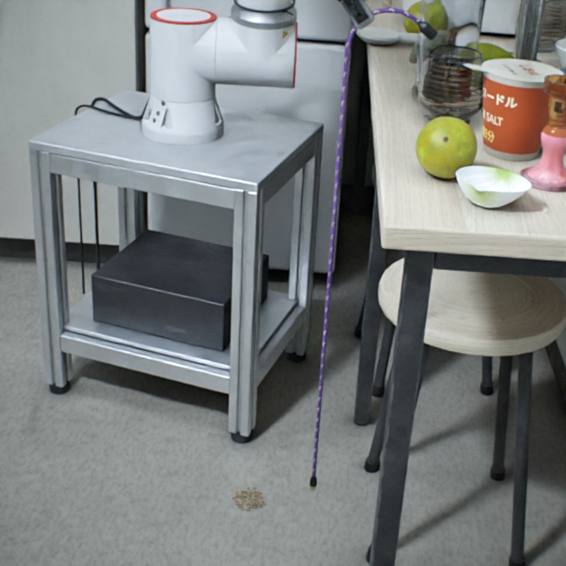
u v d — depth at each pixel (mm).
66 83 2183
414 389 1122
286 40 1687
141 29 2190
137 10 2129
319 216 2319
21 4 2107
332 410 1950
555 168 1126
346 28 2122
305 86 2181
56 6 2108
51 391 1937
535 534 1664
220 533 1617
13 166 2273
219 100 2199
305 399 1978
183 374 1812
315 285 2416
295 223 1959
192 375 1806
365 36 1653
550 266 1049
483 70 1167
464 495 1744
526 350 1392
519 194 1041
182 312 1826
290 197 2299
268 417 1915
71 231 2343
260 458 1800
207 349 1840
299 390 2005
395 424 1144
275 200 2303
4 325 2153
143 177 1666
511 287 1514
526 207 1071
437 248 1015
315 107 2201
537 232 1014
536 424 1952
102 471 1737
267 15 1652
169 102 1721
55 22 2123
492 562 1598
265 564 1561
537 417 1974
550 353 2166
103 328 1883
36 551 1551
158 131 1735
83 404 1912
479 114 1359
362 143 2730
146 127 1754
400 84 1465
